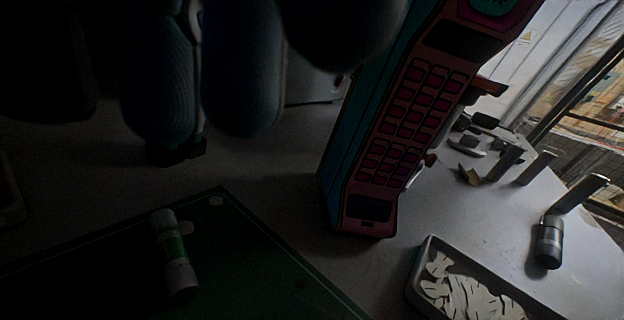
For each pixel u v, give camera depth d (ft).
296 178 0.771
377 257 0.582
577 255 0.888
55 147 0.579
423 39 0.416
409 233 0.700
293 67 1.120
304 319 0.402
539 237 0.861
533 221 1.027
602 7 10.221
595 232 1.118
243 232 0.518
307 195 0.711
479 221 0.888
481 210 0.971
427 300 0.470
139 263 0.401
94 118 0.722
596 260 0.898
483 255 0.717
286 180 0.745
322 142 1.079
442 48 0.428
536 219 1.053
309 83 1.290
